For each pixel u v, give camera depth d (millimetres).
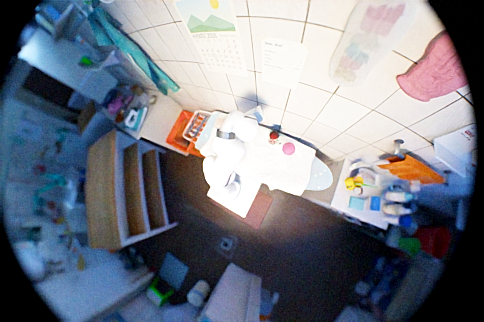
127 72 1069
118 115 1184
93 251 1352
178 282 1401
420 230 523
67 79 917
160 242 1621
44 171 1545
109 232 846
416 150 317
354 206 608
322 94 409
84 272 862
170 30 415
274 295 1123
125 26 444
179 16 340
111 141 1124
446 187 294
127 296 995
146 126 1110
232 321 632
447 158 191
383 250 980
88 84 1163
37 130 1267
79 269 930
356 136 496
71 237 1104
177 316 903
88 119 1666
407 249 504
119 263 1315
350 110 397
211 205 1622
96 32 381
